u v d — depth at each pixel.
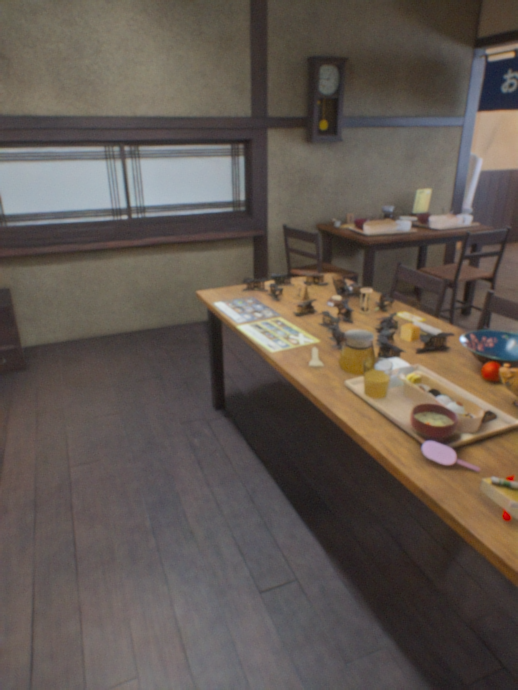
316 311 2.198
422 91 3.960
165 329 3.794
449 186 4.383
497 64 3.892
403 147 4.075
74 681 1.380
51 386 2.961
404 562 1.741
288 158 3.742
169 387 2.935
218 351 2.558
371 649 1.454
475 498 1.083
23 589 1.655
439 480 1.139
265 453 2.328
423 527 1.892
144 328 3.794
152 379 3.032
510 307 2.121
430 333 1.921
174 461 2.278
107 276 3.551
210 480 2.152
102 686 1.367
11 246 3.242
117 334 3.721
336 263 4.230
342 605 1.586
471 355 1.763
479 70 4.079
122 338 3.636
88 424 2.572
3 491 2.102
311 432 2.486
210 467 2.235
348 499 2.036
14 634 1.510
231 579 1.680
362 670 1.399
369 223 3.621
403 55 3.795
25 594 1.637
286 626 1.521
